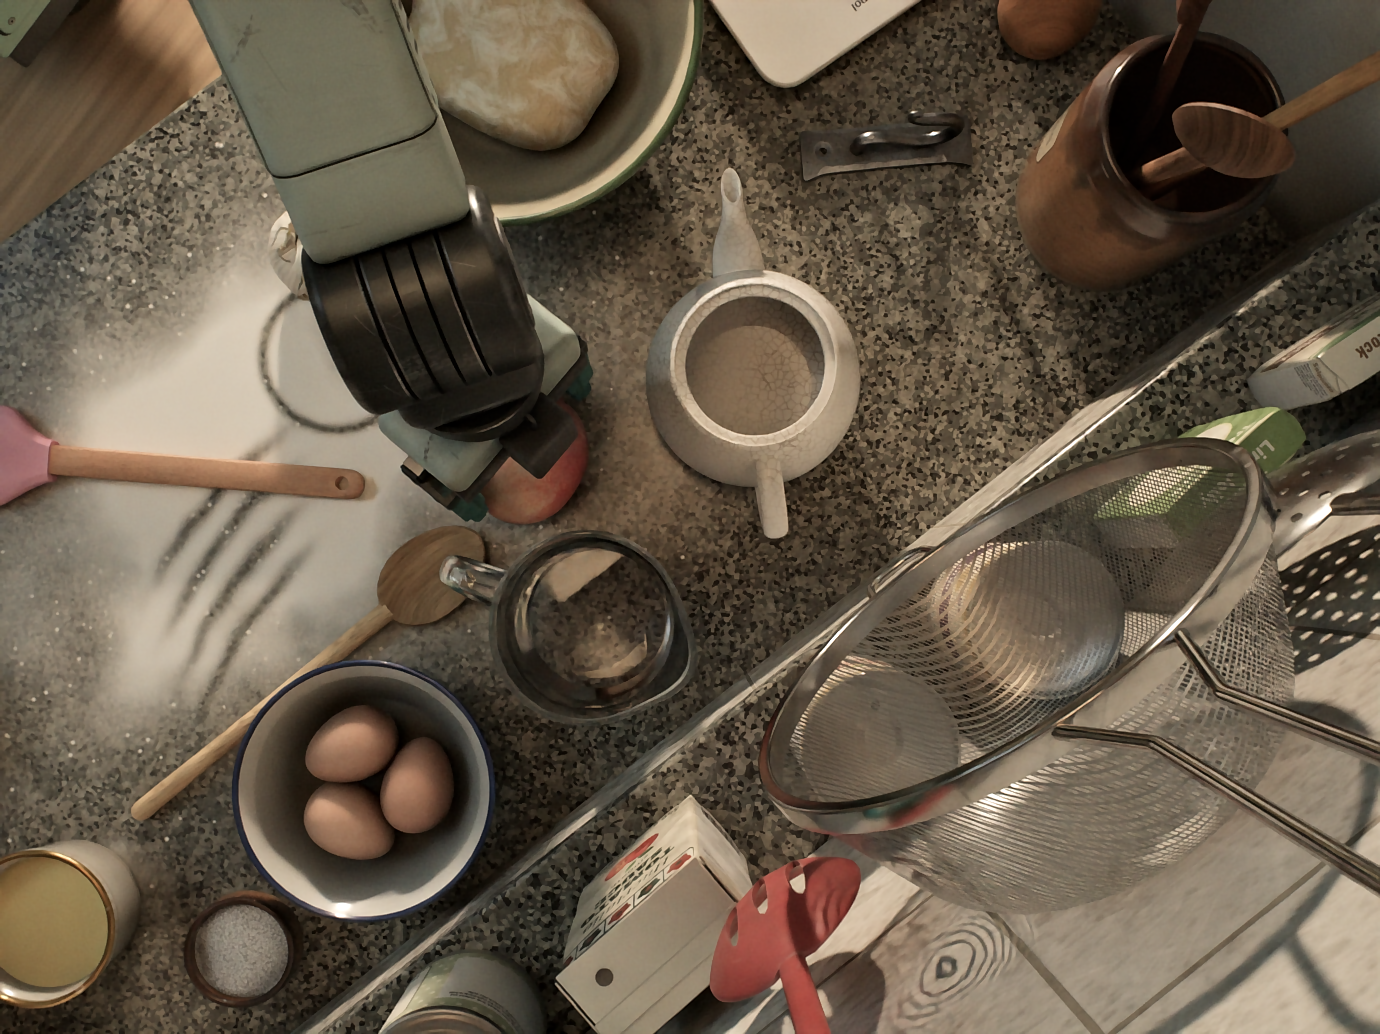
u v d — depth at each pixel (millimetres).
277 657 740
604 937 462
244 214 741
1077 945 336
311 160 397
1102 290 740
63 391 738
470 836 693
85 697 738
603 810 591
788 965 361
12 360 738
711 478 714
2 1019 737
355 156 399
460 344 435
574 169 716
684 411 666
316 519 741
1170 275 754
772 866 587
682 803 582
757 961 373
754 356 741
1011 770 292
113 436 738
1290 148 465
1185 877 328
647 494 746
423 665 743
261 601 741
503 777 744
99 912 709
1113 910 339
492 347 440
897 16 735
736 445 665
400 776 690
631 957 462
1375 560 428
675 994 462
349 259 426
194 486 739
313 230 410
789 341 740
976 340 751
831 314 679
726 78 748
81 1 848
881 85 750
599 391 746
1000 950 365
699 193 747
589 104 705
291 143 393
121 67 855
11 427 723
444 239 426
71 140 855
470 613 743
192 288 740
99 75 855
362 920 683
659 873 477
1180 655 288
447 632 743
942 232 751
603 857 585
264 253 741
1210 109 471
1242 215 620
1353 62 632
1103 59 753
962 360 751
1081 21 702
